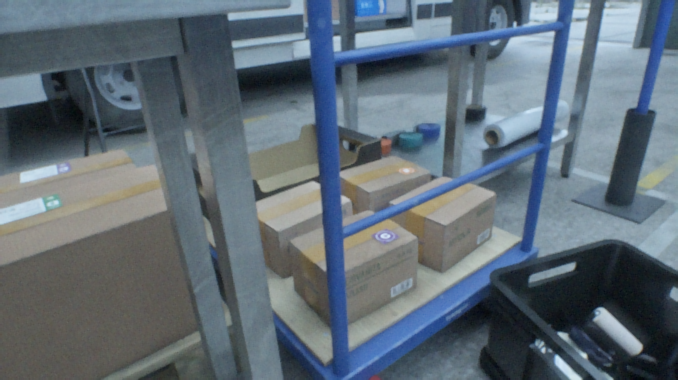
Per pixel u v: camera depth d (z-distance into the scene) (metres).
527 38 6.387
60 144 2.575
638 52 4.781
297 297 0.838
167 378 0.898
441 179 1.026
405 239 0.789
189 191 0.597
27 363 0.657
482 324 1.029
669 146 2.046
